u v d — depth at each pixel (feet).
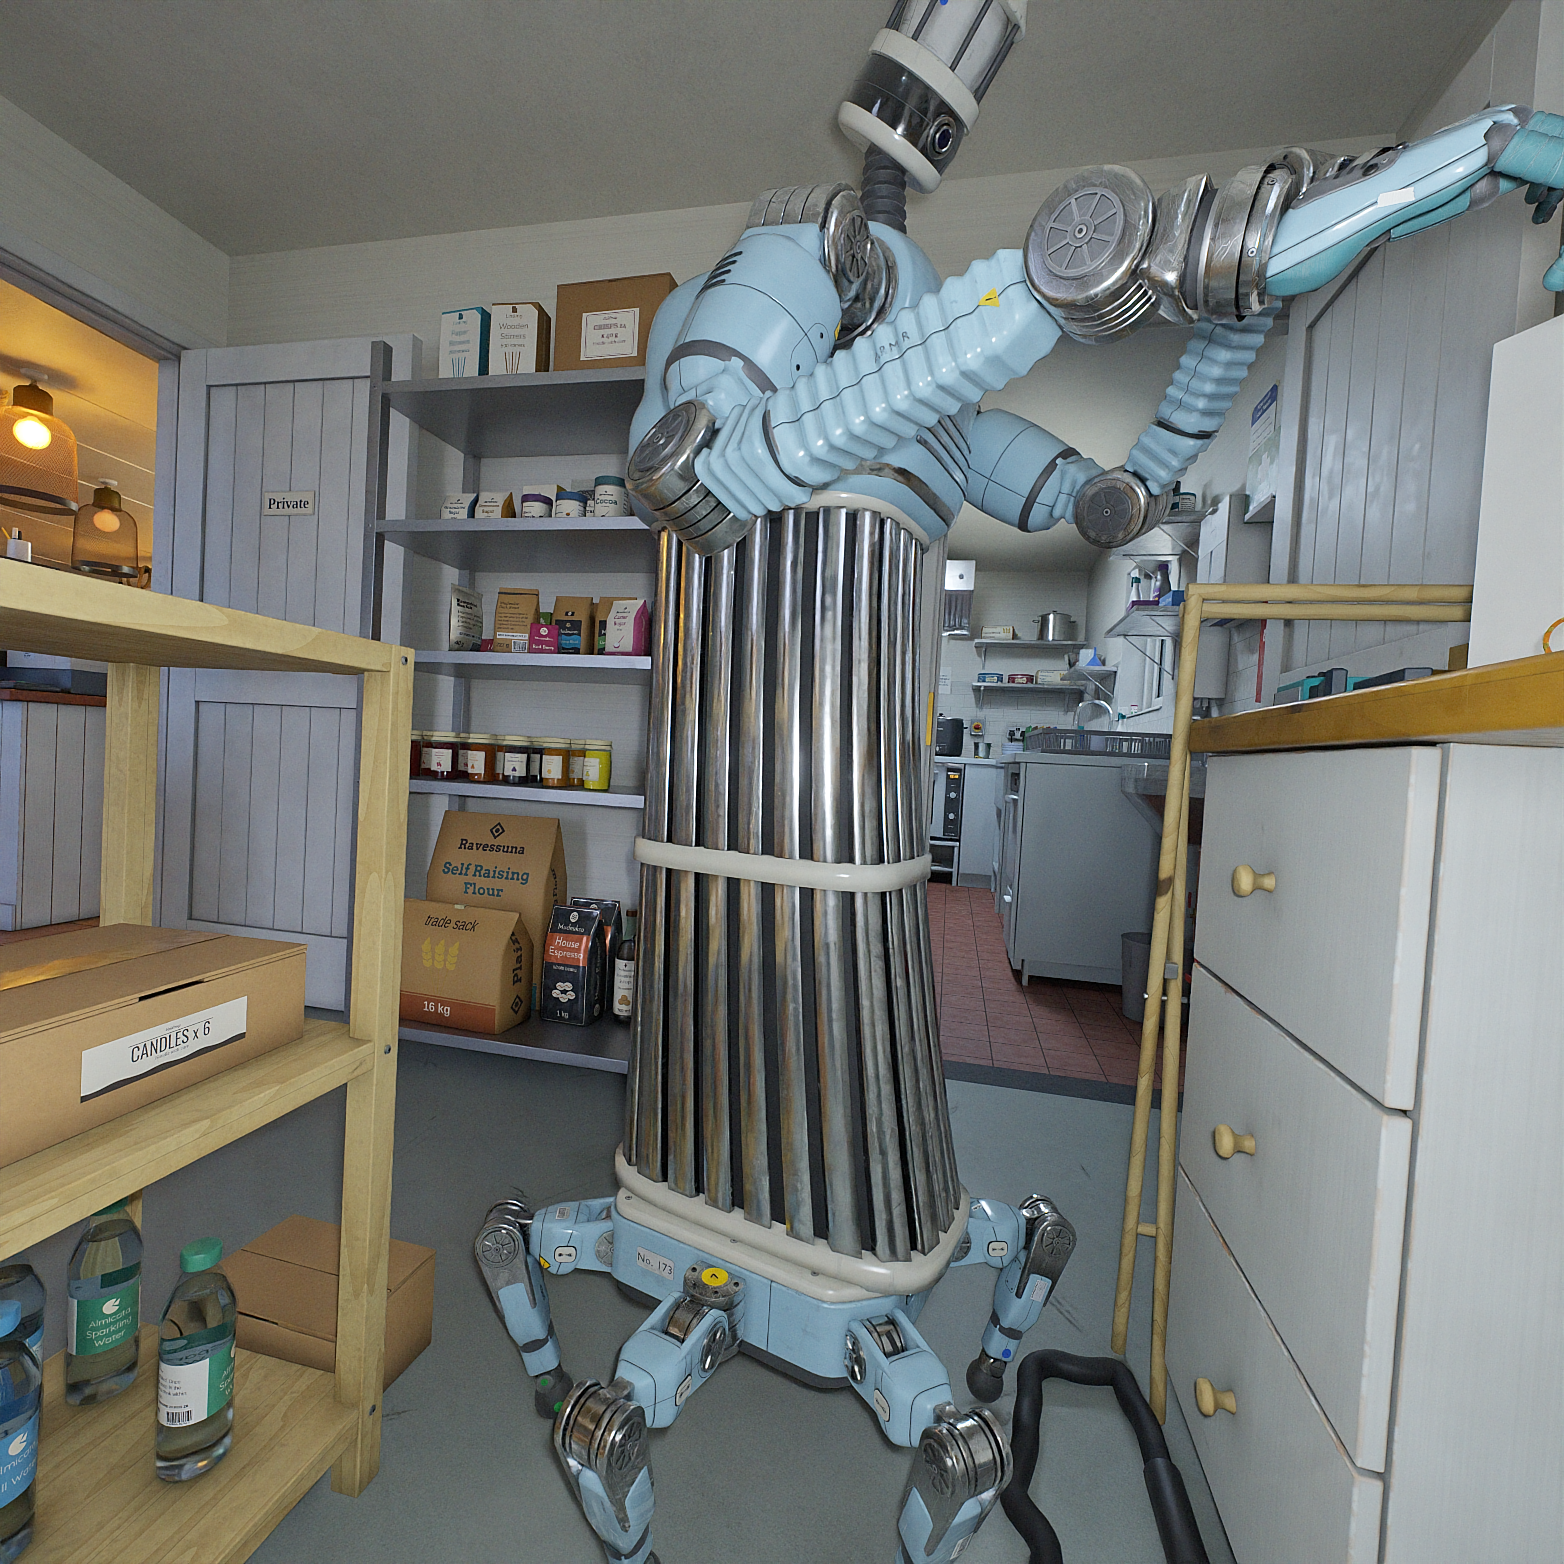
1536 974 1.719
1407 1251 1.790
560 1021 6.677
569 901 7.544
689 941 2.985
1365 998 1.903
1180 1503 2.775
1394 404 4.558
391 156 6.743
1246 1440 2.417
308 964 7.610
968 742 19.860
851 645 2.765
